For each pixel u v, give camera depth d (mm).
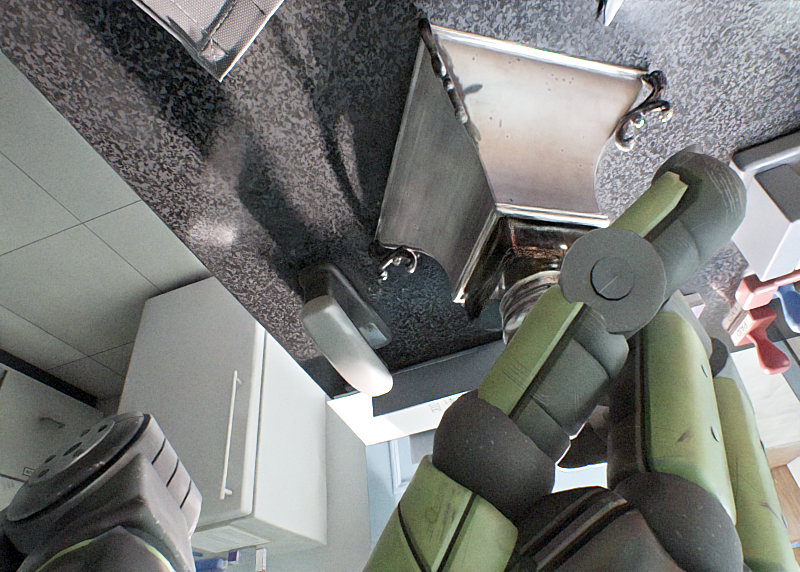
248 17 190
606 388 74
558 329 73
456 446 72
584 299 73
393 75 231
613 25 226
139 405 1470
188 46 198
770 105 277
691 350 79
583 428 132
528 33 224
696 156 76
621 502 61
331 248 323
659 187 76
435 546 65
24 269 1597
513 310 211
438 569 64
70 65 208
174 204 275
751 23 235
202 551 1456
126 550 196
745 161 295
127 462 263
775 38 243
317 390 1870
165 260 1652
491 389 75
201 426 1352
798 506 5673
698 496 59
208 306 1607
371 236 319
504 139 226
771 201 286
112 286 1721
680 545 55
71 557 190
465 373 432
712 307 460
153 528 218
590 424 131
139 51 207
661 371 75
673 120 276
